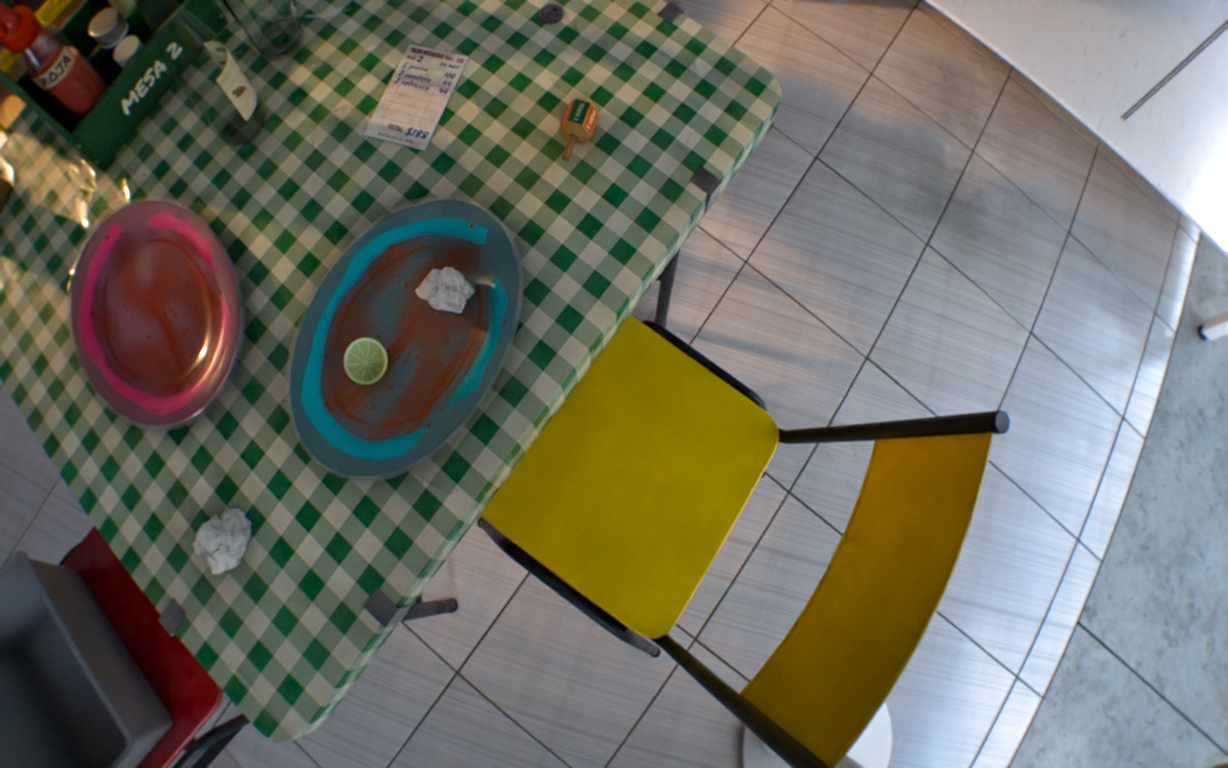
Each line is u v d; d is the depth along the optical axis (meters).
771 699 0.532
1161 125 1.292
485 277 0.564
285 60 0.639
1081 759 1.123
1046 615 1.209
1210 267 1.456
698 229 1.412
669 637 0.772
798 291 1.382
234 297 0.545
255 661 0.483
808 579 1.226
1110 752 1.125
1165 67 1.349
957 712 1.156
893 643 0.459
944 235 1.434
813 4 1.607
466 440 0.539
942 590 0.447
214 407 0.538
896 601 0.488
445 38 0.648
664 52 0.649
